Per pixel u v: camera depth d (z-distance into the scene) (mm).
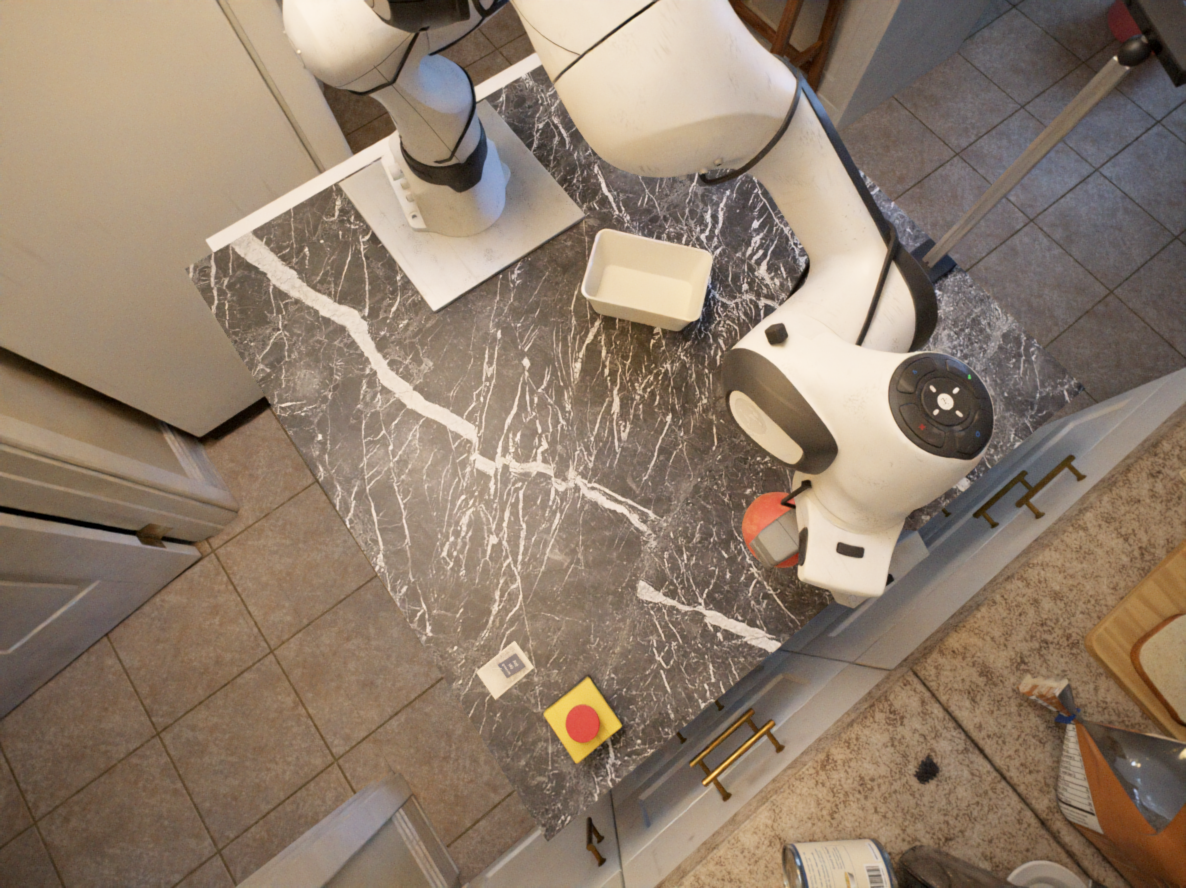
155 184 1054
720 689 790
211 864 1479
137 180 1030
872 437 386
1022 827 705
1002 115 2122
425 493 860
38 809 1510
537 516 852
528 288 952
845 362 403
